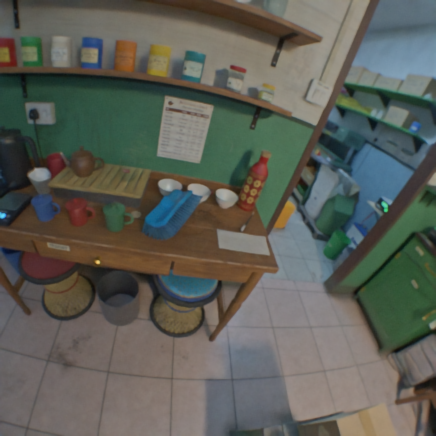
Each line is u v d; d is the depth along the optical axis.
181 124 0.794
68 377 0.860
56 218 0.632
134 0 0.471
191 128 0.807
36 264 0.860
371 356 1.303
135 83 0.673
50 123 0.709
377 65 1.843
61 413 0.732
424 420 0.937
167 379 0.990
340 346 1.334
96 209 0.711
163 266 0.712
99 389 0.866
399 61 1.543
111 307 0.986
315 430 0.518
